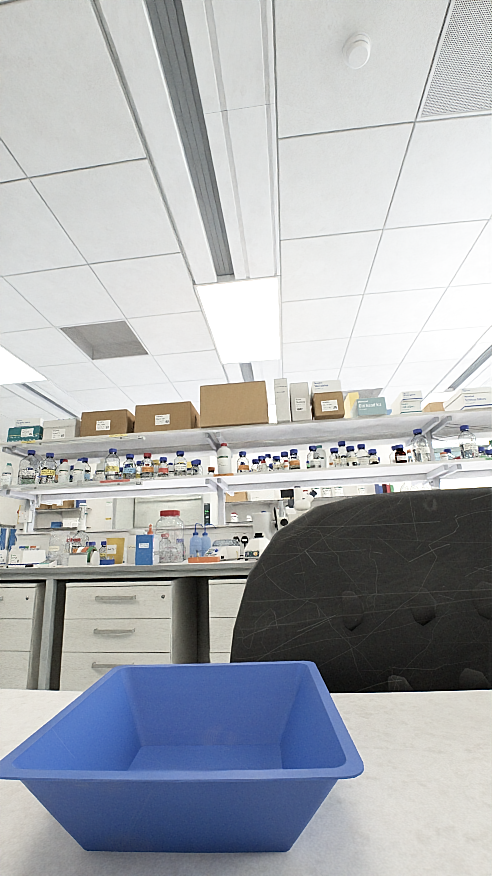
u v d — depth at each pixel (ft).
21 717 0.539
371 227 7.002
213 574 6.089
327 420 7.973
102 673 5.865
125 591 6.180
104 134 5.209
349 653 0.727
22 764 0.286
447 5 3.973
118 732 0.424
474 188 6.223
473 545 0.836
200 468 17.214
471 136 5.378
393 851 0.276
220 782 0.265
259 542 6.655
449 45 4.314
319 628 0.740
